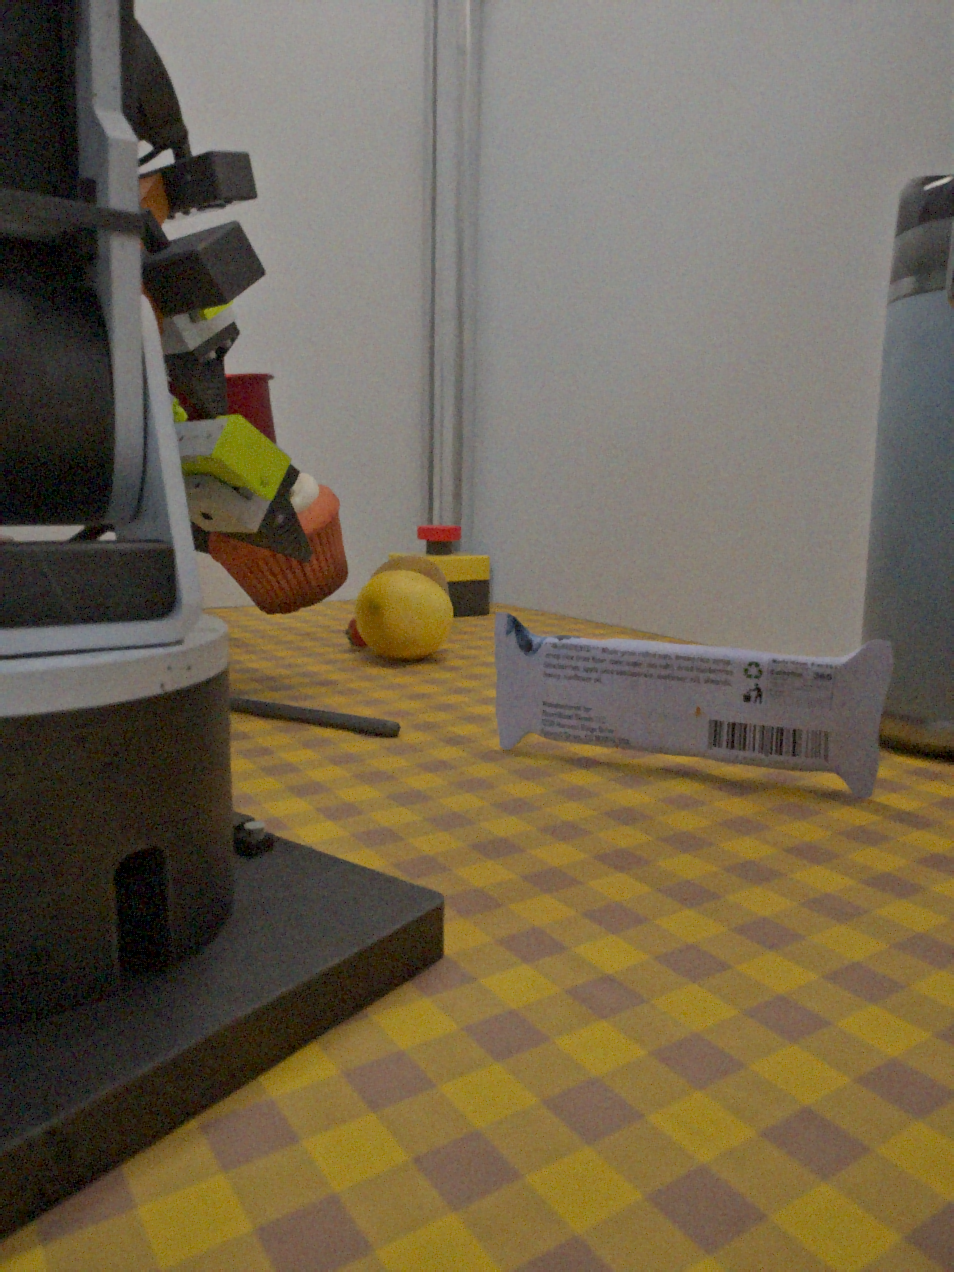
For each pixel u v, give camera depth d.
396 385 0.922
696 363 0.685
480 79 0.883
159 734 0.186
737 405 0.656
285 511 0.452
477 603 0.826
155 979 0.191
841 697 0.351
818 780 0.378
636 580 0.755
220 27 0.785
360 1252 0.143
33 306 0.199
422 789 0.359
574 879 0.280
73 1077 0.160
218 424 0.384
